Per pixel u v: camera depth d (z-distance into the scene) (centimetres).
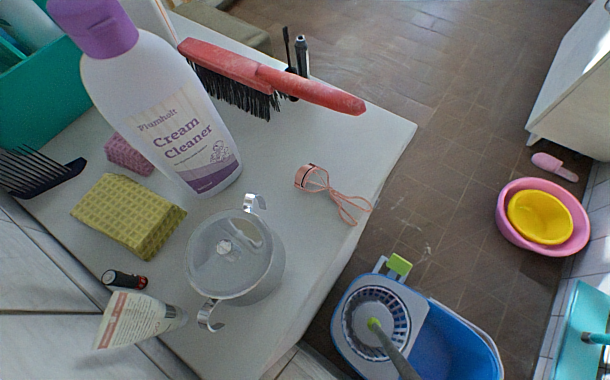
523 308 100.7
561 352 73.4
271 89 32.8
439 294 103.8
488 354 74.6
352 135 36.1
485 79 152.8
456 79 153.5
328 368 79.4
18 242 25.5
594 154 117.3
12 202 33.1
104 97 17.7
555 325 94.7
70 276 26.4
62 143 37.1
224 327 25.5
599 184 114.0
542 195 110.3
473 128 138.0
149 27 35.3
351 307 91.0
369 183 32.8
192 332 26.3
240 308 27.1
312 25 179.4
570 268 103.0
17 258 23.0
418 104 146.2
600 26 108.6
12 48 30.2
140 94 18.4
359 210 31.3
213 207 32.1
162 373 22.0
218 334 26.1
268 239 24.0
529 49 162.5
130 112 18.9
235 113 38.5
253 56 43.7
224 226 24.7
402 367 36.3
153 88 18.7
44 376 14.6
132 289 28.2
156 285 28.3
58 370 15.6
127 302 19.3
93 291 26.6
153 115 19.9
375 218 118.2
